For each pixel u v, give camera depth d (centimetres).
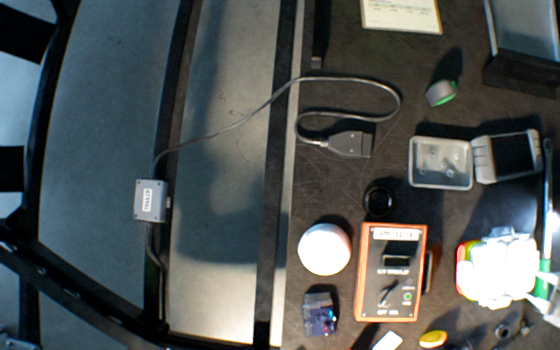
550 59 81.9
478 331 84.1
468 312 84.9
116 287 147.8
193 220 149.1
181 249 148.1
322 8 89.7
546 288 80.5
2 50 105.0
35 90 160.1
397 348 85.2
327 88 92.8
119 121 155.1
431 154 88.5
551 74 80.8
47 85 114.8
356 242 88.6
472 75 91.1
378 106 91.6
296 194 90.6
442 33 92.7
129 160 153.0
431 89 85.5
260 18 156.5
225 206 149.0
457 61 91.7
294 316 87.6
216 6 158.4
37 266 94.4
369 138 88.6
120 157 153.4
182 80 111.8
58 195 153.4
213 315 144.8
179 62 108.3
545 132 88.2
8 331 148.0
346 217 89.4
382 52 93.0
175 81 107.7
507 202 87.1
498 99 90.0
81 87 158.2
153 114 154.5
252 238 147.2
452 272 86.4
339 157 90.9
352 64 93.1
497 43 83.1
